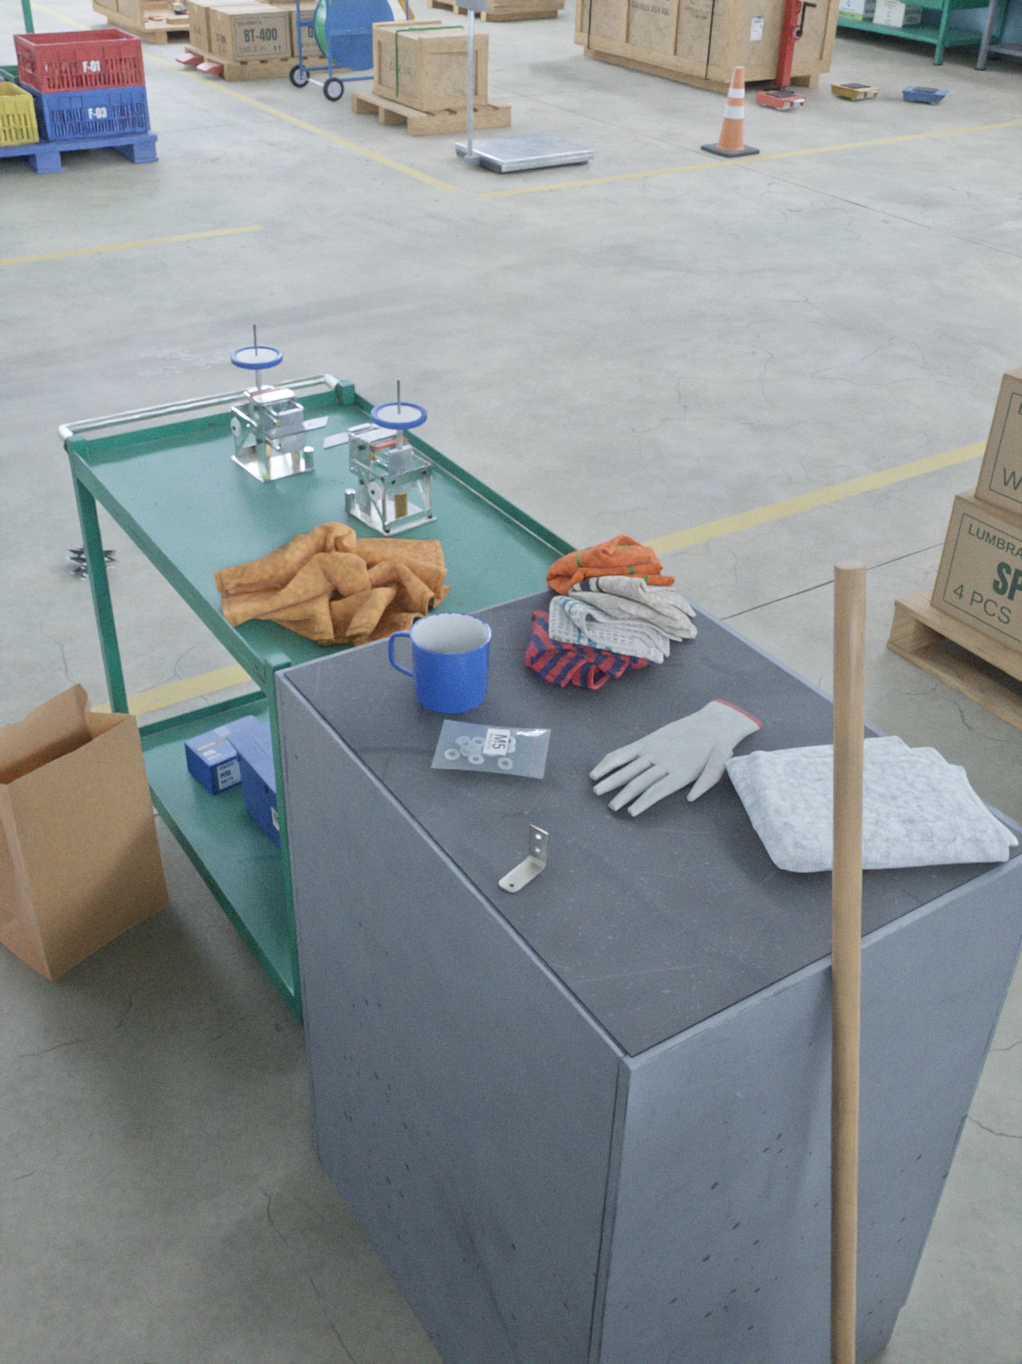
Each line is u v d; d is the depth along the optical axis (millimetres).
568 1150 1275
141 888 2481
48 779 2212
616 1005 1176
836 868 1171
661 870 1324
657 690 1587
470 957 1342
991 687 3215
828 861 1313
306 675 1593
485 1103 1422
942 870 1335
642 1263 1308
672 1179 1257
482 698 1548
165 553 2031
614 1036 1146
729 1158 1303
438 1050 1496
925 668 3296
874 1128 1468
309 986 1857
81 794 2280
